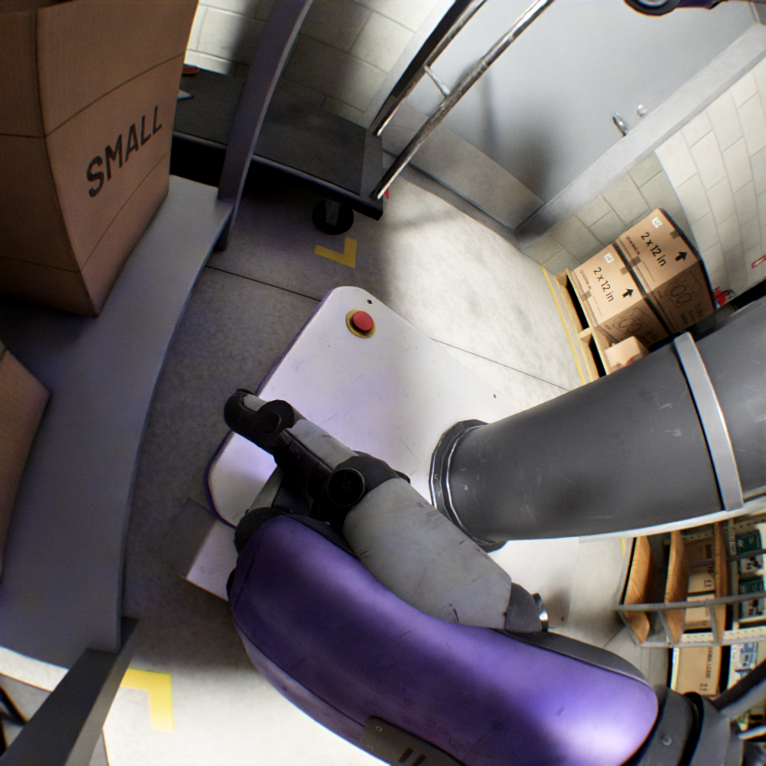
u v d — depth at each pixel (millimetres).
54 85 102
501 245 1595
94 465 282
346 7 671
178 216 489
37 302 294
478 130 1242
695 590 1031
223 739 255
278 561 95
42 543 204
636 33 596
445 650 65
